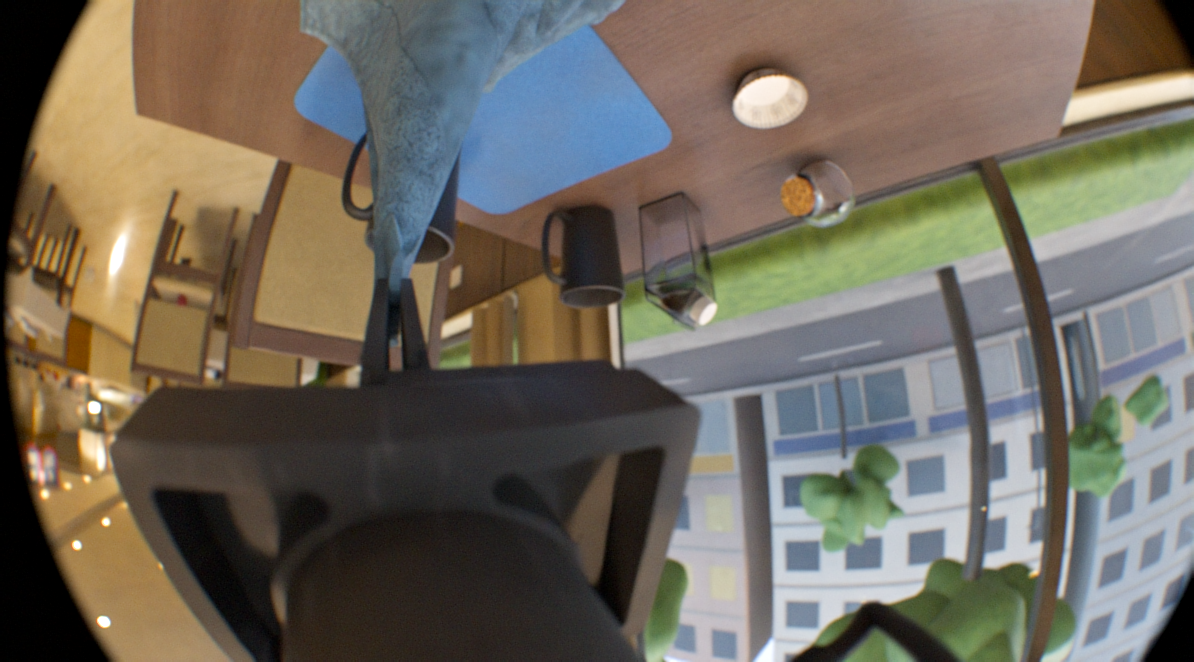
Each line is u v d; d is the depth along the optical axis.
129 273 1.513
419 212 0.131
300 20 0.184
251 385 1.324
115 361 2.809
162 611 0.944
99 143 0.502
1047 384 0.482
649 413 0.064
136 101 0.145
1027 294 0.541
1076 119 0.426
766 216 0.590
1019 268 0.561
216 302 1.268
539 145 0.402
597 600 0.051
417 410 0.052
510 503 0.056
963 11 0.199
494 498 0.054
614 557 0.085
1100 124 0.385
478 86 0.143
